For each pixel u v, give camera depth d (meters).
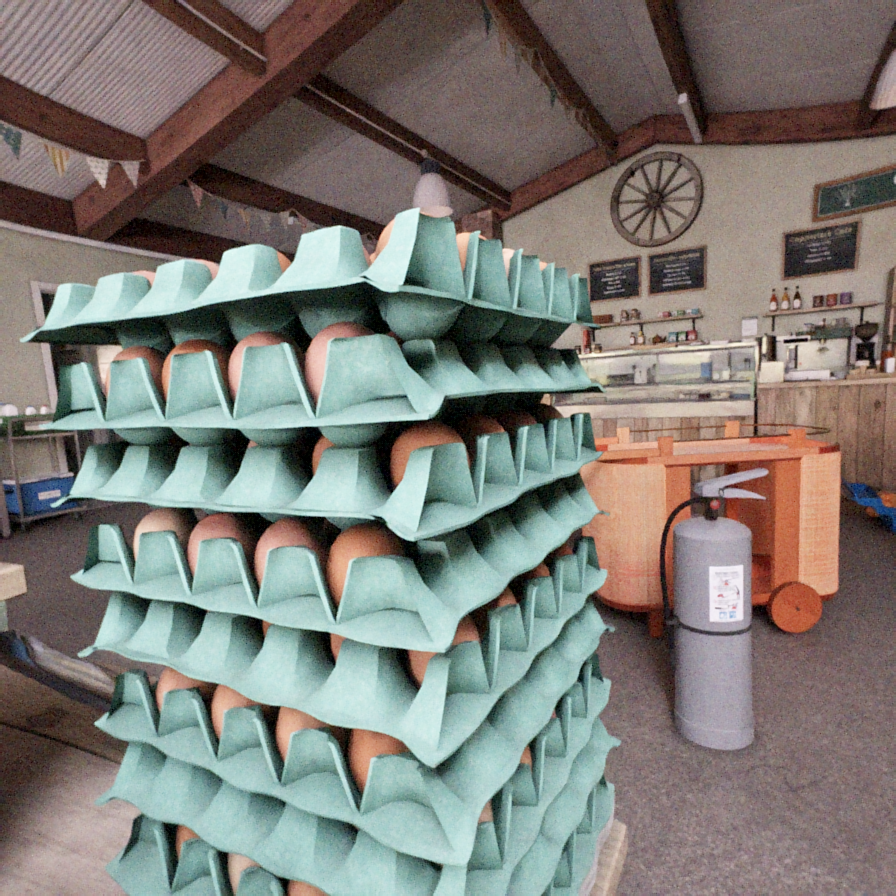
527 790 0.389
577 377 0.486
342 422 0.267
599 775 0.494
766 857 1.325
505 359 0.399
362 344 0.275
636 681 2.042
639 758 1.639
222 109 4.586
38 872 0.576
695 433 5.000
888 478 4.477
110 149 4.807
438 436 0.310
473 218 8.117
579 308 0.487
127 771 0.436
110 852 0.579
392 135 5.643
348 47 4.235
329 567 0.317
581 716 0.491
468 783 0.325
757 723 1.777
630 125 7.163
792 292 6.727
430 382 0.297
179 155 4.892
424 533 0.263
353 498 0.288
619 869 0.534
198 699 0.380
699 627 1.644
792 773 1.569
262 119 5.171
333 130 5.595
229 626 0.371
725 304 7.065
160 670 2.322
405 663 0.359
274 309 0.347
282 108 5.102
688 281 7.216
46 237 5.518
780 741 1.693
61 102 4.537
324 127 5.513
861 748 1.673
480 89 5.611
